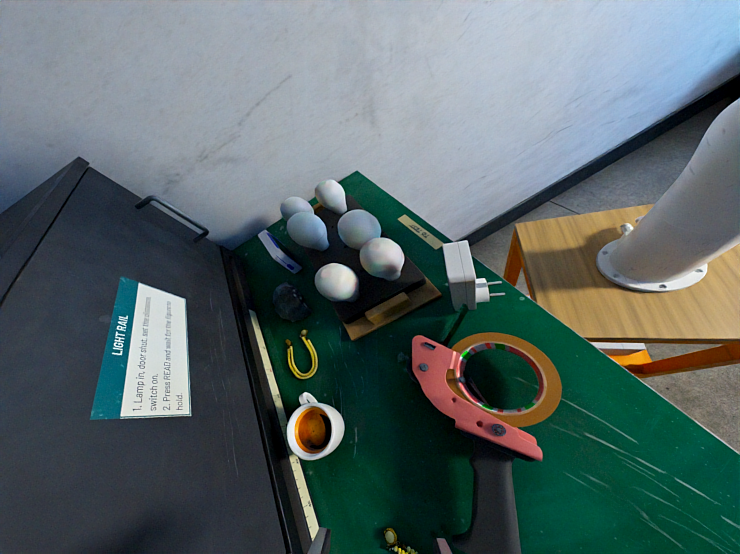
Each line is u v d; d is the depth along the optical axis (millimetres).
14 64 346
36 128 398
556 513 230
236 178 573
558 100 772
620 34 684
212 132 491
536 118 792
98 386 209
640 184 1072
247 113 490
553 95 750
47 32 337
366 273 421
